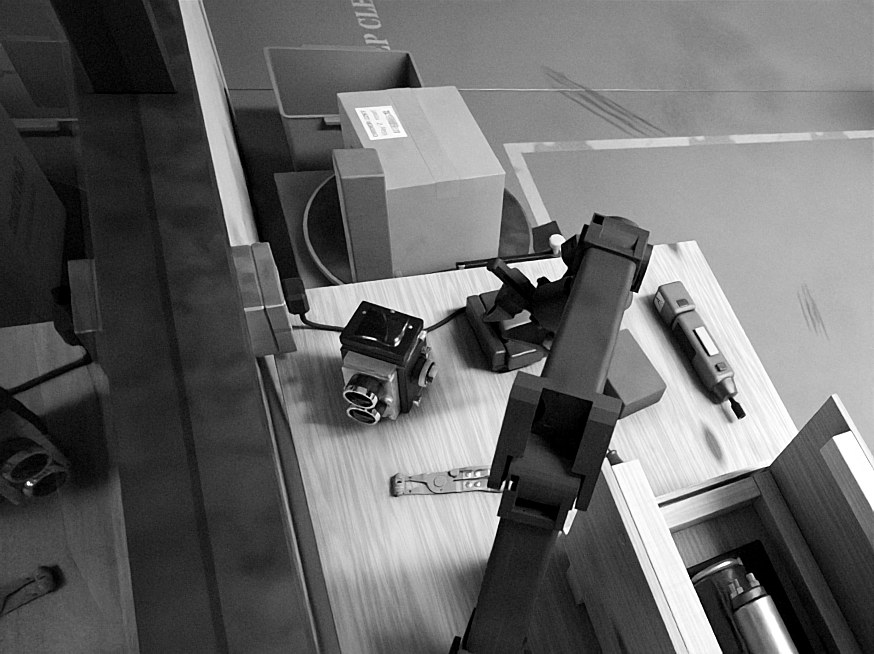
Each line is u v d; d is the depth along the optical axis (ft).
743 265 8.560
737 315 8.079
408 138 4.934
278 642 1.948
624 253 2.204
